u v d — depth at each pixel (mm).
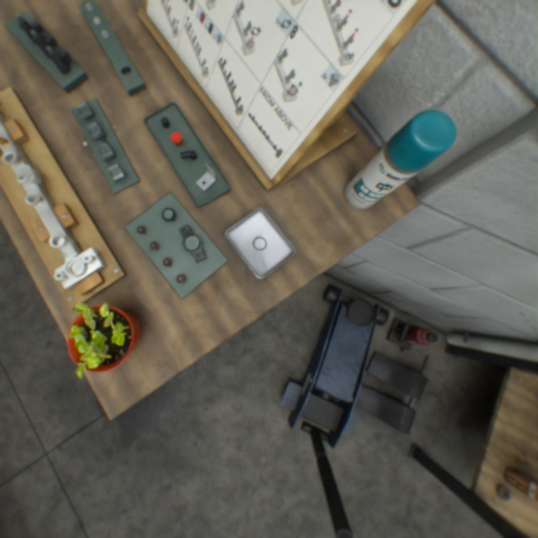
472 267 622
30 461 1209
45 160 499
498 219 443
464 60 339
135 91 530
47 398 1255
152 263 477
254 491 1186
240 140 498
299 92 388
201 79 513
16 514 1173
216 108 509
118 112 529
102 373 445
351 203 489
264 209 494
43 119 527
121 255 479
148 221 486
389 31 292
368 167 408
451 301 878
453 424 1231
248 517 1169
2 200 498
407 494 1183
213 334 455
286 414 1240
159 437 1225
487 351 1010
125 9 571
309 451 1213
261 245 480
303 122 401
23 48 555
